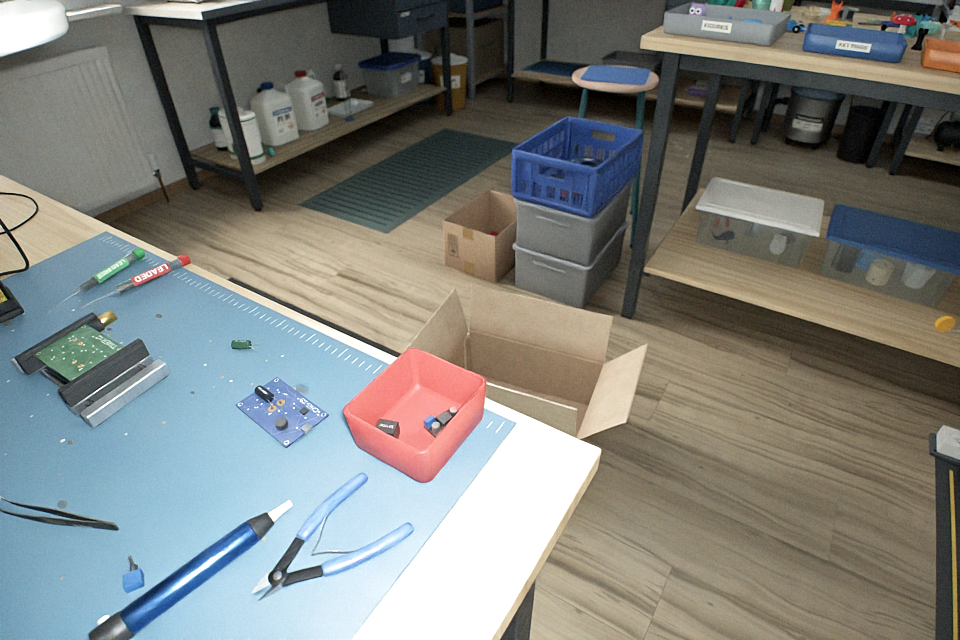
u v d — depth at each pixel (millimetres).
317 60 3290
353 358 590
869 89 1184
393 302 1991
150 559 410
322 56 3311
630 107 3734
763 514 1284
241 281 2122
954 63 1073
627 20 3651
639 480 1372
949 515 1248
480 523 435
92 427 517
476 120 3561
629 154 1811
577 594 1149
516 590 392
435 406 529
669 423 1517
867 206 2535
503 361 1600
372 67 3238
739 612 1106
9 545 417
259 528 414
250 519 418
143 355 571
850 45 1153
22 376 575
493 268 2037
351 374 570
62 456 489
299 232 2421
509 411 529
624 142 1909
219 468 478
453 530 431
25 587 390
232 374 573
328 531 429
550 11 3897
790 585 1146
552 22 3933
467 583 396
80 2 2154
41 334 633
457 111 3718
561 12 3859
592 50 3888
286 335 623
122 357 550
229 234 2423
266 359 591
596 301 1972
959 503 1274
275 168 3007
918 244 1549
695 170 2142
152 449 495
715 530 1256
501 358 1596
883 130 2762
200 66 2690
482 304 1526
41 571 400
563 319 1445
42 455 490
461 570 404
